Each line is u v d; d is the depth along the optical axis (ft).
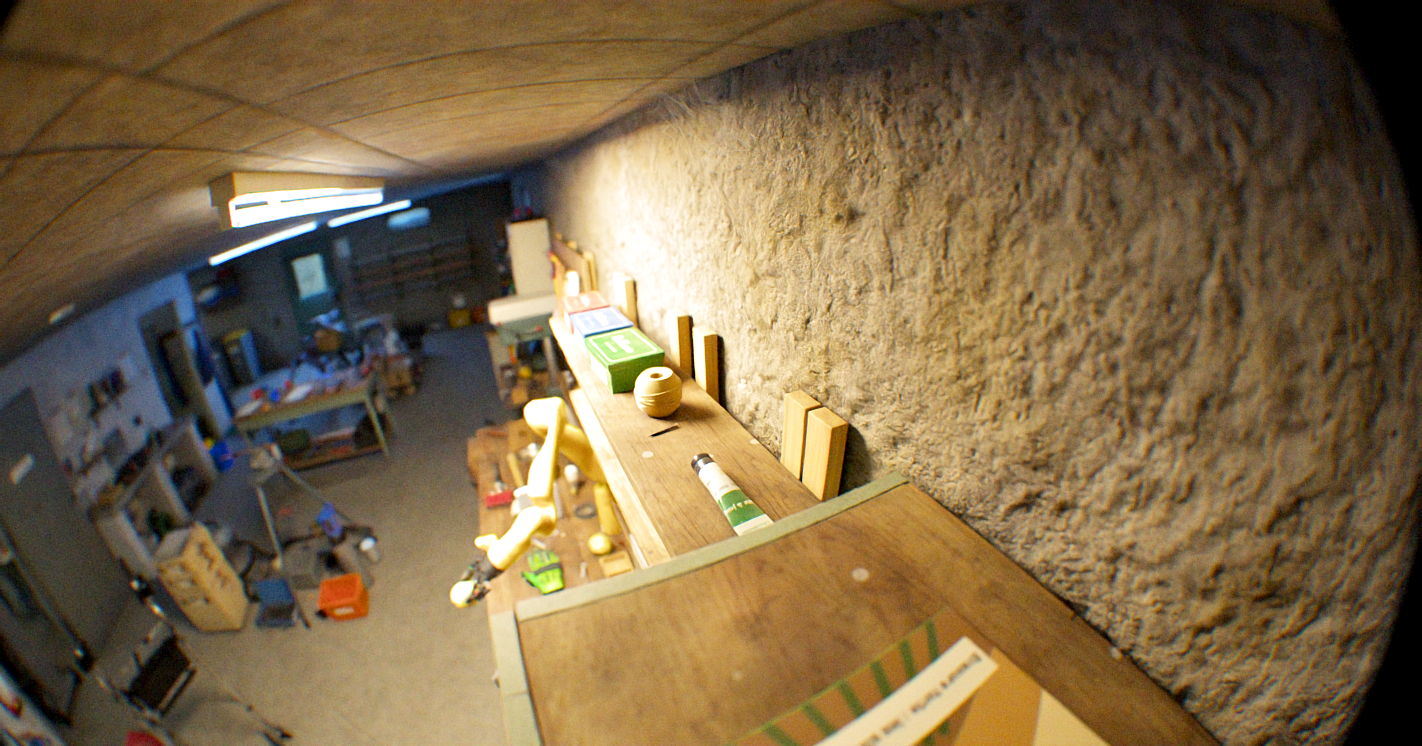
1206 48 0.265
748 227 2.008
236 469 12.095
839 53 1.214
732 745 0.683
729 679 0.829
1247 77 0.205
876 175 1.266
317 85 0.935
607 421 2.414
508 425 8.345
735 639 0.920
